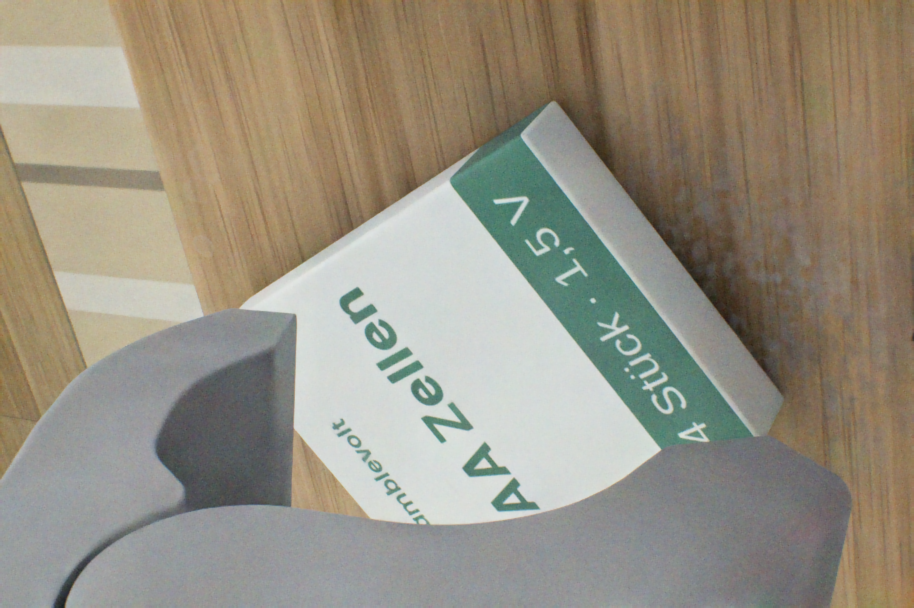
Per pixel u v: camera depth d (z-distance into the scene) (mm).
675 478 214
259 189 335
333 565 184
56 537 185
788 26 261
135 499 193
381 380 326
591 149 289
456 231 295
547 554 189
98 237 1578
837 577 321
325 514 193
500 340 305
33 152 1553
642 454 304
